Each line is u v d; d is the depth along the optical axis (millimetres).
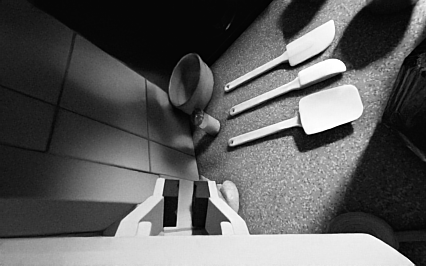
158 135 395
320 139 303
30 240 56
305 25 370
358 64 294
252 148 380
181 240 64
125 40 448
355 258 69
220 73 497
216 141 448
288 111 349
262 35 435
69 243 57
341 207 264
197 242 65
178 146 437
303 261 65
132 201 284
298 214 297
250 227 342
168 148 404
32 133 214
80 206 239
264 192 341
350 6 323
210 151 452
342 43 317
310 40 345
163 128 419
